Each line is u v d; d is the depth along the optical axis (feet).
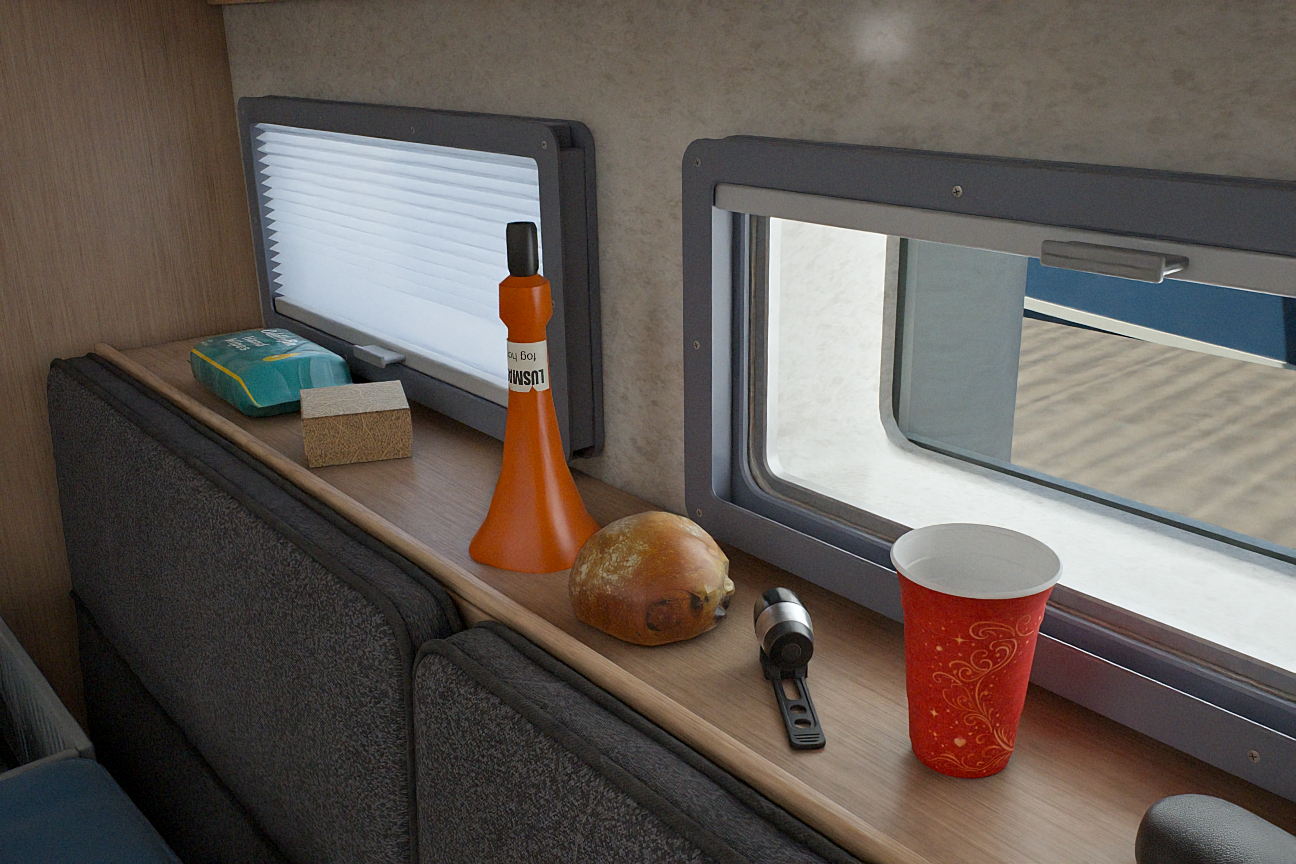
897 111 2.205
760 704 2.151
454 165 3.329
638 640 2.345
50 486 4.587
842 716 2.110
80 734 3.152
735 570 2.677
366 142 3.689
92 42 4.303
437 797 2.315
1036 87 1.975
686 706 2.150
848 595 2.426
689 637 2.349
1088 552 2.386
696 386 2.656
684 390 2.692
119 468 3.733
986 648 1.816
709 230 2.510
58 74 4.259
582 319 3.048
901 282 2.957
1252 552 2.372
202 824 3.648
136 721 4.078
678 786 1.859
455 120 3.199
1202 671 1.950
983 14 2.022
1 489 4.478
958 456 2.939
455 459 3.393
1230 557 2.352
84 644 4.568
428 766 2.332
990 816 1.839
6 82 4.163
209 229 4.729
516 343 2.629
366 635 2.493
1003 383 3.347
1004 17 1.992
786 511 2.644
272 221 4.473
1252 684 1.913
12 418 4.442
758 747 2.024
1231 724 1.831
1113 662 2.072
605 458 3.207
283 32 4.179
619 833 1.855
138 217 4.549
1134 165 1.874
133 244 4.562
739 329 2.632
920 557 1.984
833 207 2.252
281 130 4.156
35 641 4.694
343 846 2.757
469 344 3.518
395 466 3.348
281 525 2.861
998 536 1.980
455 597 2.581
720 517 2.693
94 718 4.606
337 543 2.778
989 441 3.354
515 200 3.163
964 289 3.154
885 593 2.343
